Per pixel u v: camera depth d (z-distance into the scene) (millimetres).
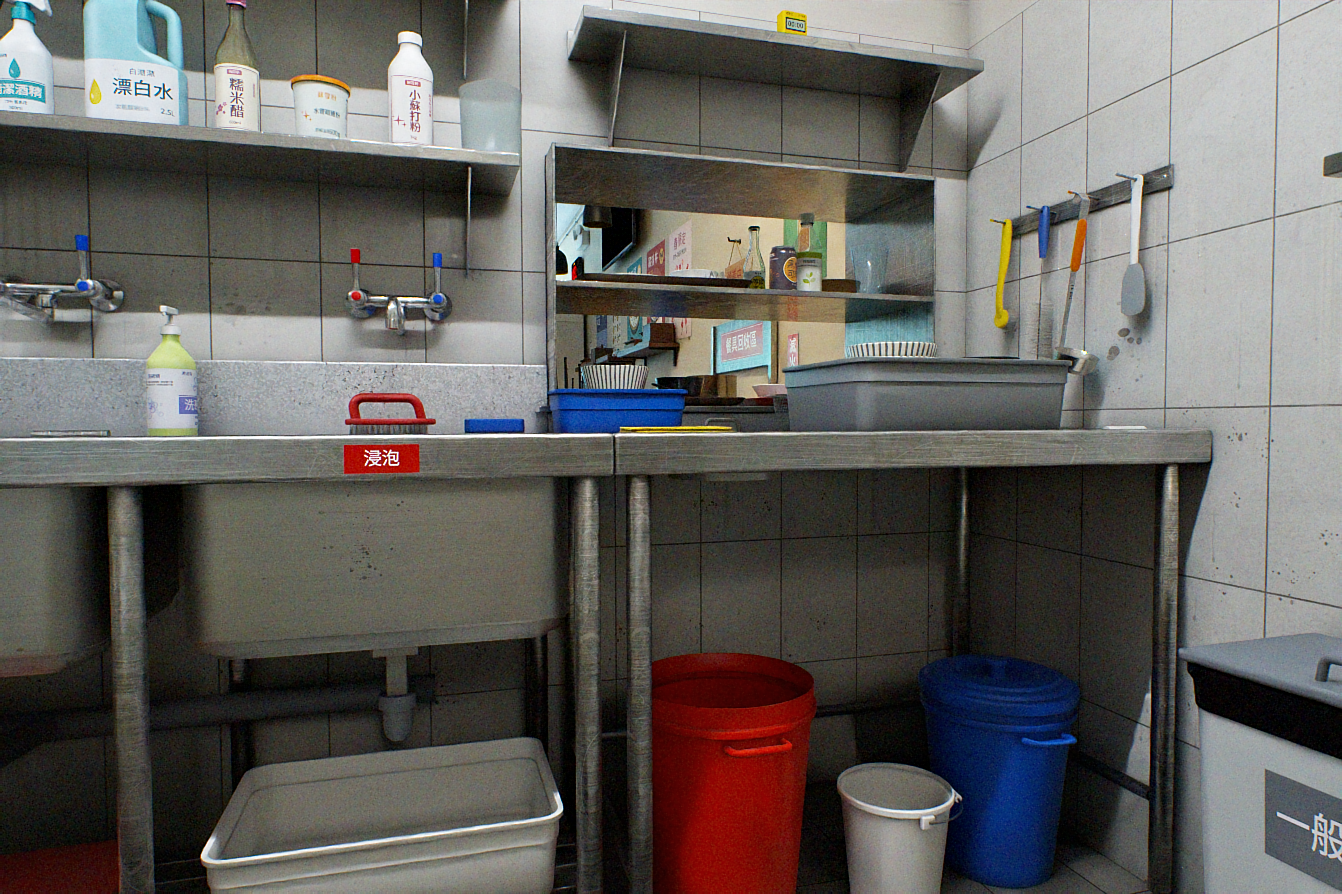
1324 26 1244
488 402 1750
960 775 1579
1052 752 1539
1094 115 1677
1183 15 1476
